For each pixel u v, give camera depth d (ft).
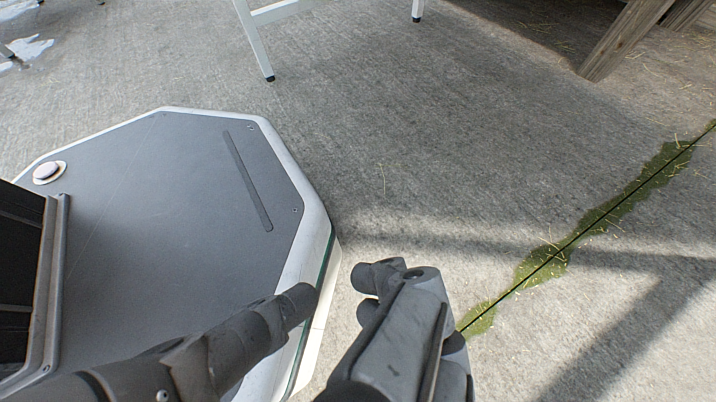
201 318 0.837
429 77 2.790
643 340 1.366
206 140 1.310
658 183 1.867
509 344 1.408
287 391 0.944
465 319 1.493
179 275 0.924
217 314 0.840
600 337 1.390
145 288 0.908
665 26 2.935
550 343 1.395
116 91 3.165
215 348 0.236
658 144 2.056
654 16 1.985
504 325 1.460
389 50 3.156
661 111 2.247
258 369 0.751
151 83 3.197
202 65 3.334
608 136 2.143
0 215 0.898
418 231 1.818
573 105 2.376
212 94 2.954
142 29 4.123
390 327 0.175
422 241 1.775
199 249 0.975
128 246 1.007
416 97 2.623
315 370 1.417
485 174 2.036
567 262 1.619
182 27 4.033
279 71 3.102
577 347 1.375
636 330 1.393
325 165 2.225
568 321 1.444
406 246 1.765
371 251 1.766
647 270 1.554
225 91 2.965
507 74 2.707
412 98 2.620
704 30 2.855
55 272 0.946
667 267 1.553
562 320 1.449
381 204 1.964
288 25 3.759
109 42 3.961
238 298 0.863
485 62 2.856
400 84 2.764
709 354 1.310
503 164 2.075
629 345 1.360
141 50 3.717
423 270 0.260
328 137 2.411
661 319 1.411
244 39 3.633
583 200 1.843
